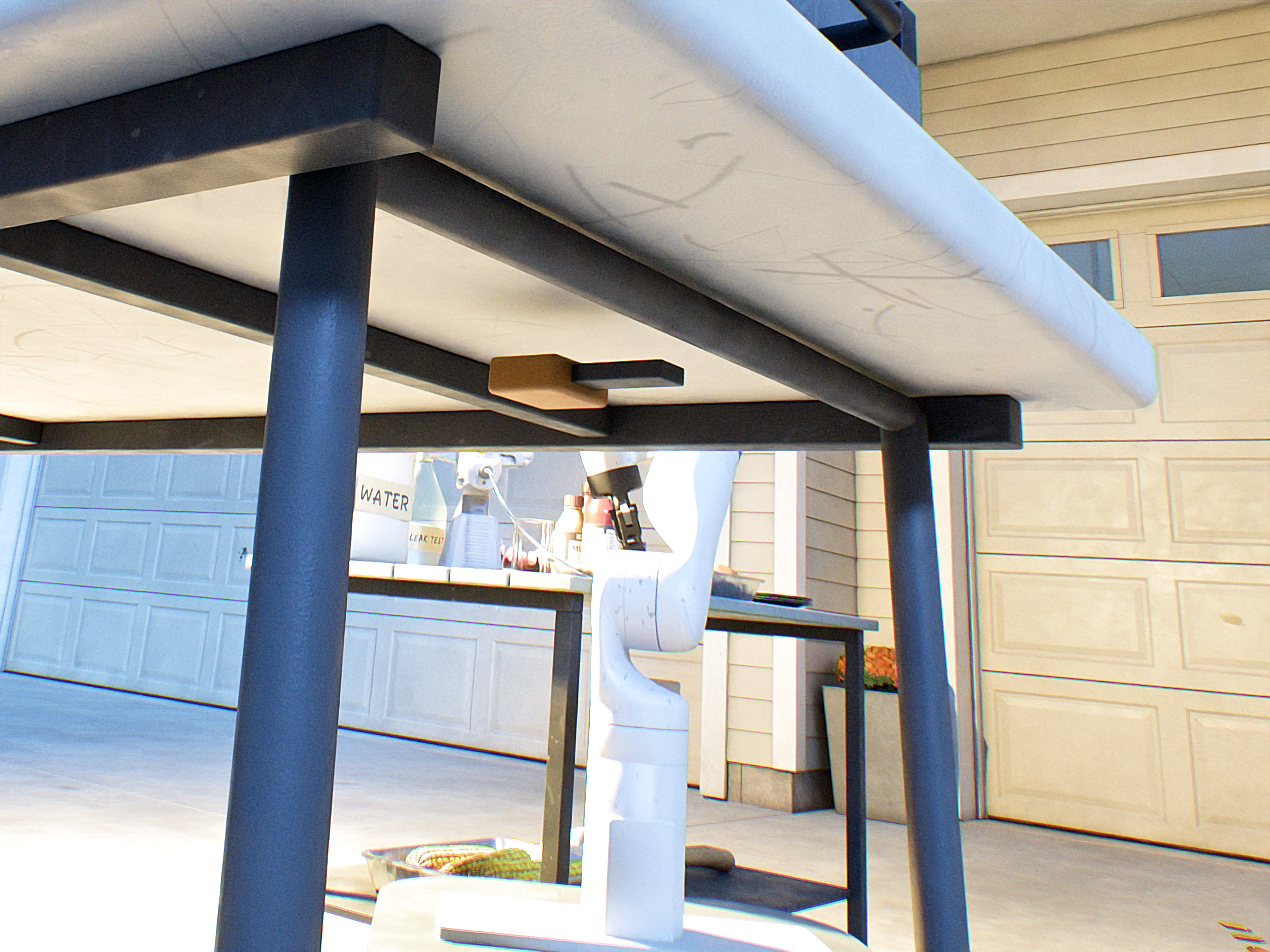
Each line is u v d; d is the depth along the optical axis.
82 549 7.919
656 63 0.328
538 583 1.526
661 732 1.195
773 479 5.123
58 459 8.339
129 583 7.565
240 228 0.508
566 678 1.497
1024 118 5.574
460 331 0.654
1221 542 4.864
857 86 0.397
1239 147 5.032
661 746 1.191
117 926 2.266
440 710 6.008
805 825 4.392
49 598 7.975
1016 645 5.178
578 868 1.737
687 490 1.375
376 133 0.319
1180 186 5.170
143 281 0.549
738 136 0.370
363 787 4.326
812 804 4.854
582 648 5.659
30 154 0.399
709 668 5.026
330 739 0.314
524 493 6.092
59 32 0.344
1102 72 5.435
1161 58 5.309
